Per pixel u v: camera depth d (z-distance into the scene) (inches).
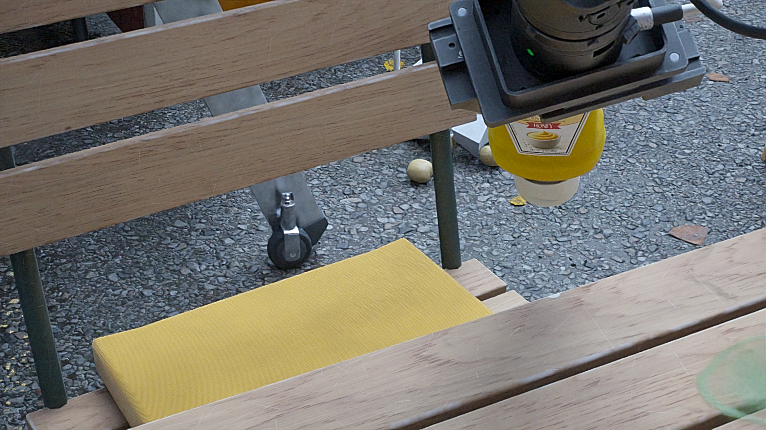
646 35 24.44
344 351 44.58
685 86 25.24
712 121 102.04
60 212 41.55
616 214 89.29
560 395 27.41
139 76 41.77
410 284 48.23
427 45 48.55
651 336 29.33
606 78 23.99
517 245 85.66
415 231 87.13
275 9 43.76
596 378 27.93
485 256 84.44
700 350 28.84
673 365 28.35
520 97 23.69
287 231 81.01
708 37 117.00
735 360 28.53
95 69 40.92
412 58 112.41
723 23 18.72
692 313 30.10
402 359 28.48
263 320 46.14
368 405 27.08
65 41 115.16
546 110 24.33
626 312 30.11
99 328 77.14
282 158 45.43
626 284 31.14
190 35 42.35
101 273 82.36
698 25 119.48
